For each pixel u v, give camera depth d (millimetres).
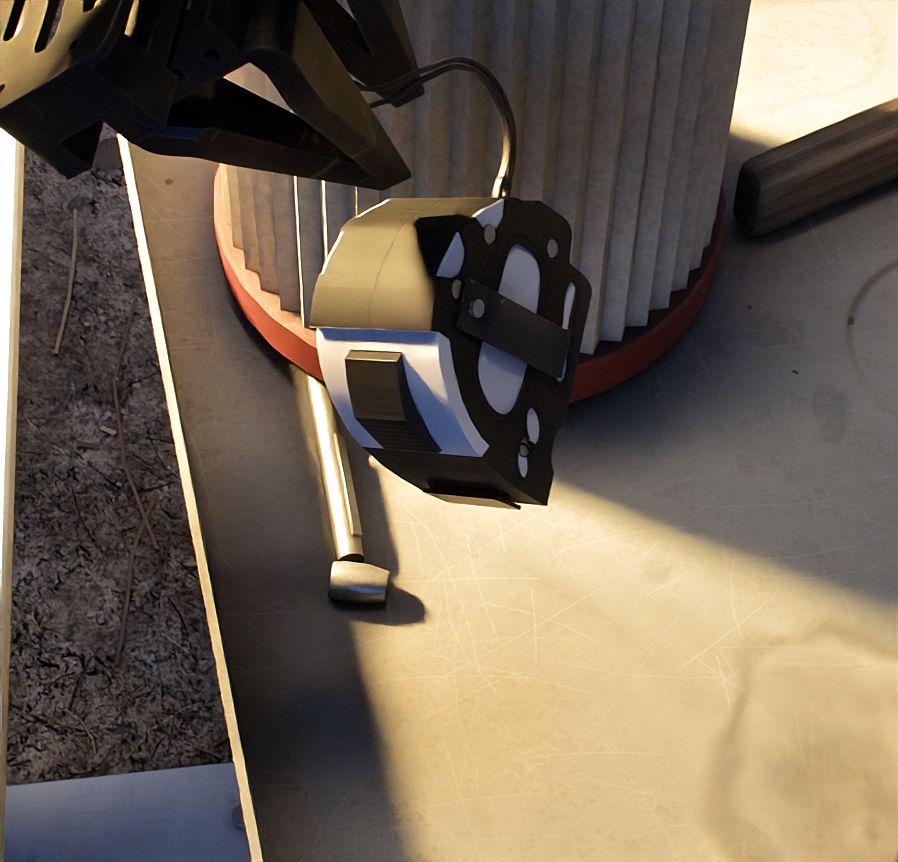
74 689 1644
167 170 850
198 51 485
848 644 707
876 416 764
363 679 704
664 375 778
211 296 808
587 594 721
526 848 665
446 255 541
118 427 1796
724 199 803
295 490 752
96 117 457
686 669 702
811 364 780
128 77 452
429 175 669
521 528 739
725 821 668
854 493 744
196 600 1691
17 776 1600
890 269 807
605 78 650
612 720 692
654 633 711
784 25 891
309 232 718
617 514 741
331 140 521
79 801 1571
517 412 568
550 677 702
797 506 741
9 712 1634
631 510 742
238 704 699
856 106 861
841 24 890
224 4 483
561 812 672
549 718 693
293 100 498
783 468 751
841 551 729
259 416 772
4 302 778
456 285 544
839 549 730
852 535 733
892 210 825
